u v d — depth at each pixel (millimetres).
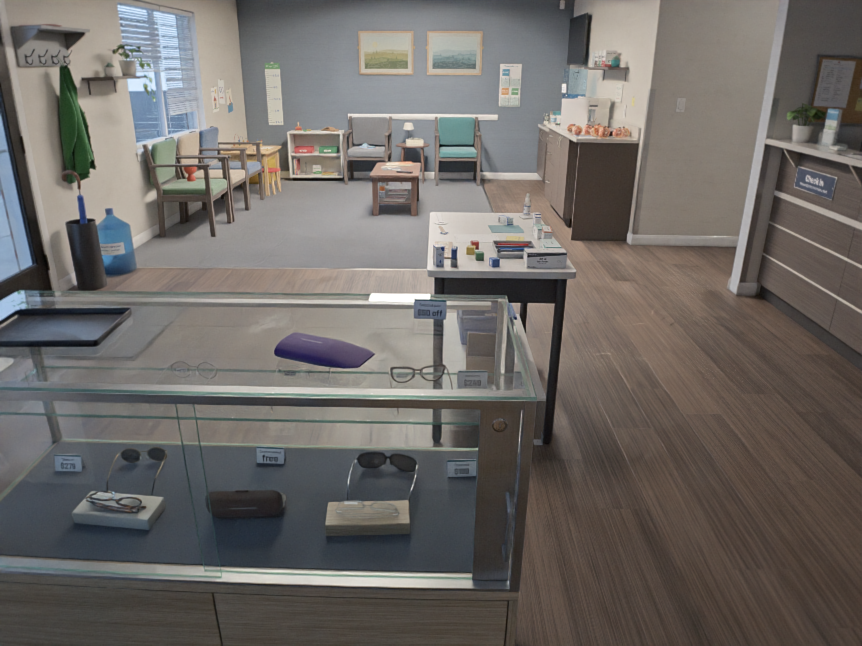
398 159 8770
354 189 8058
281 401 1054
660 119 5198
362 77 8374
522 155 8708
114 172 5076
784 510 2214
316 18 8109
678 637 1713
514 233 2837
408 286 4504
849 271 3319
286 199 7449
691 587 1884
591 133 5520
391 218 6517
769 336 3688
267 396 1053
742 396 3005
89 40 4625
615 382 3142
